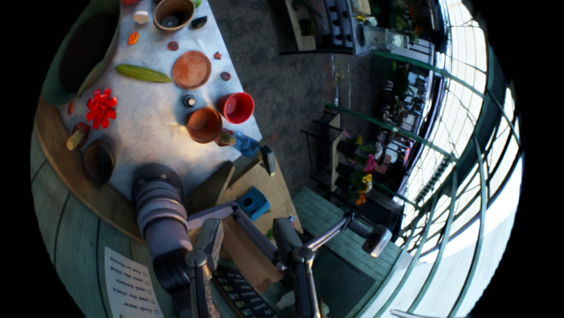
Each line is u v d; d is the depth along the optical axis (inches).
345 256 78.35
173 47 11.38
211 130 18.40
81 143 6.43
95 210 6.97
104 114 8.55
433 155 151.30
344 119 126.99
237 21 38.33
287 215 44.97
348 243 83.54
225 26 37.08
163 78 12.09
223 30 37.58
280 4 42.63
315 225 99.17
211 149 21.61
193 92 16.21
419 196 73.97
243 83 53.65
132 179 14.30
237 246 22.88
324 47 50.15
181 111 16.24
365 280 43.80
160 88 13.07
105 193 9.88
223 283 20.75
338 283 47.14
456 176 38.40
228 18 35.75
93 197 7.37
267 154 17.65
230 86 19.23
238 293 21.15
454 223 41.01
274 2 40.67
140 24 6.84
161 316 5.61
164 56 11.44
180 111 16.14
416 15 95.67
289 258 2.96
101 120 8.33
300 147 97.43
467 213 30.25
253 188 28.42
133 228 11.82
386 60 109.25
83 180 6.53
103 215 7.84
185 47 12.55
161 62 11.58
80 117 6.06
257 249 22.43
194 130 18.32
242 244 23.65
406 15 66.69
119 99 9.80
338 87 99.35
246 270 19.17
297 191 120.90
